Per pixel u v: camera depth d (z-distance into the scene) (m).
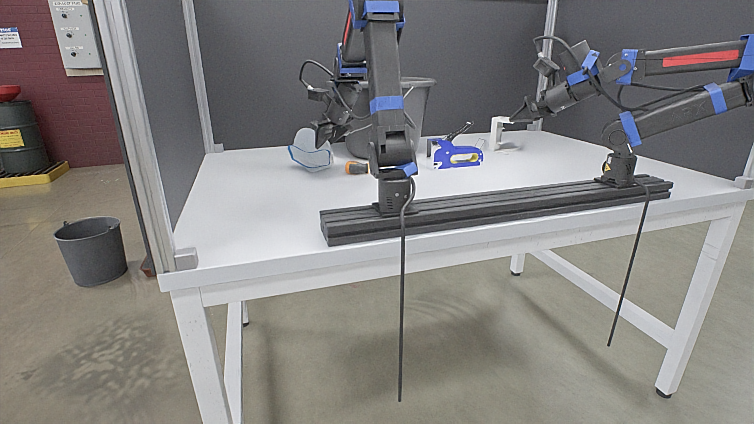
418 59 1.516
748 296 1.806
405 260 0.748
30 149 3.569
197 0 1.234
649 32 1.226
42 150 3.693
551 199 0.806
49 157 4.002
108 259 1.939
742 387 1.299
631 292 1.858
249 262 0.645
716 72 1.056
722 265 1.085
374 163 0.695
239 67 1.341
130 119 0.526
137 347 1.520
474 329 1.621
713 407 1.227
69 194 3.287
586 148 1.425
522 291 1.880
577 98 0.866
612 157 0.867
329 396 1.302
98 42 0.479
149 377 1.376
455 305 1.780
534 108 0.872
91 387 1.327
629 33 1.293
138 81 0.524
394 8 0.685
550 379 1.360
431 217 0.733
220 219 0.815
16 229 2.600
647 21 1.227
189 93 1.162
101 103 3.991
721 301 1.773
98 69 3.865
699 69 0.742
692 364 1.408
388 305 1.784
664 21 1.175
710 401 1.250
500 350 1.502
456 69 1.576
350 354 1.489
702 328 1.598
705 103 0.754
